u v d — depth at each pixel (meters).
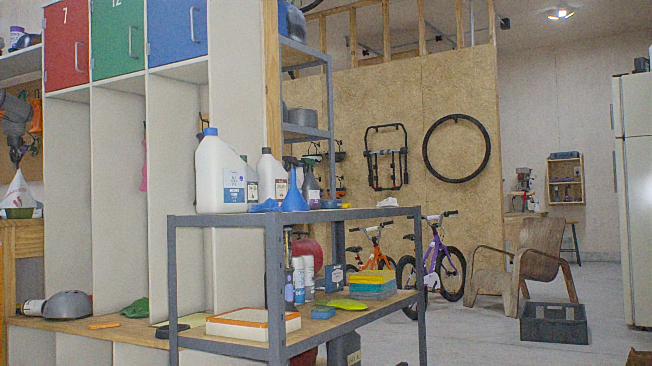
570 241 7.621
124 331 2.122
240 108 2.231
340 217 1.928
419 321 2.570
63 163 2.753
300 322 1.849
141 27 2.314
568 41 7.849
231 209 1.844
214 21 2.123
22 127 2.813
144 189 2.611
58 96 2.683
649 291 3.630
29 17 3.339
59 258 2.709
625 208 3.714
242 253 2.197
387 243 5.782
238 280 2.168
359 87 5.997
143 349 2.198
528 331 3.506
